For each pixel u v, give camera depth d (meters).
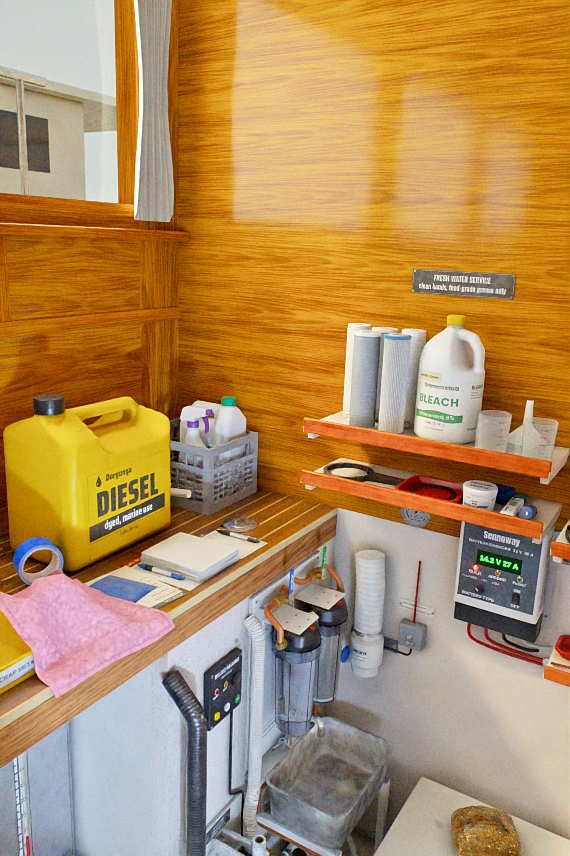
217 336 2.195
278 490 2.184
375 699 2.142
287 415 2.114
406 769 2.131
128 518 1.714
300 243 1.980
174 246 2.194
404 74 1.739
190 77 2.067
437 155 1.735
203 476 1.970
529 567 1.720
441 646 1.988
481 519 1.611
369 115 1.806
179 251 2.210
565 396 1.684
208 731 1.675
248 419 2.193
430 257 1.792
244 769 1.858
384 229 1.843
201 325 2.220
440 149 1.728
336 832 1.761
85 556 1.612
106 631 1.352
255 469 2.160
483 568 1.783
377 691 2.132
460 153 1.705
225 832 1.776
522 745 1.915
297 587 1.924
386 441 1.700
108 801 1.697
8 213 1.680
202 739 1.478
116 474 1.654
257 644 1.724
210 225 2.129
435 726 2.049
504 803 1.978
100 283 1.961
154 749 1.570
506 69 1.616
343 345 1.970
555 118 1.582
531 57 1.584
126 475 1.684
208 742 1.683
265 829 1.888
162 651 1.464
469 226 1.727
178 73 2.086
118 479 1.663
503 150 1.652
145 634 1.392
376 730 2.162
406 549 1.988
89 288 1.930
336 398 2.014
